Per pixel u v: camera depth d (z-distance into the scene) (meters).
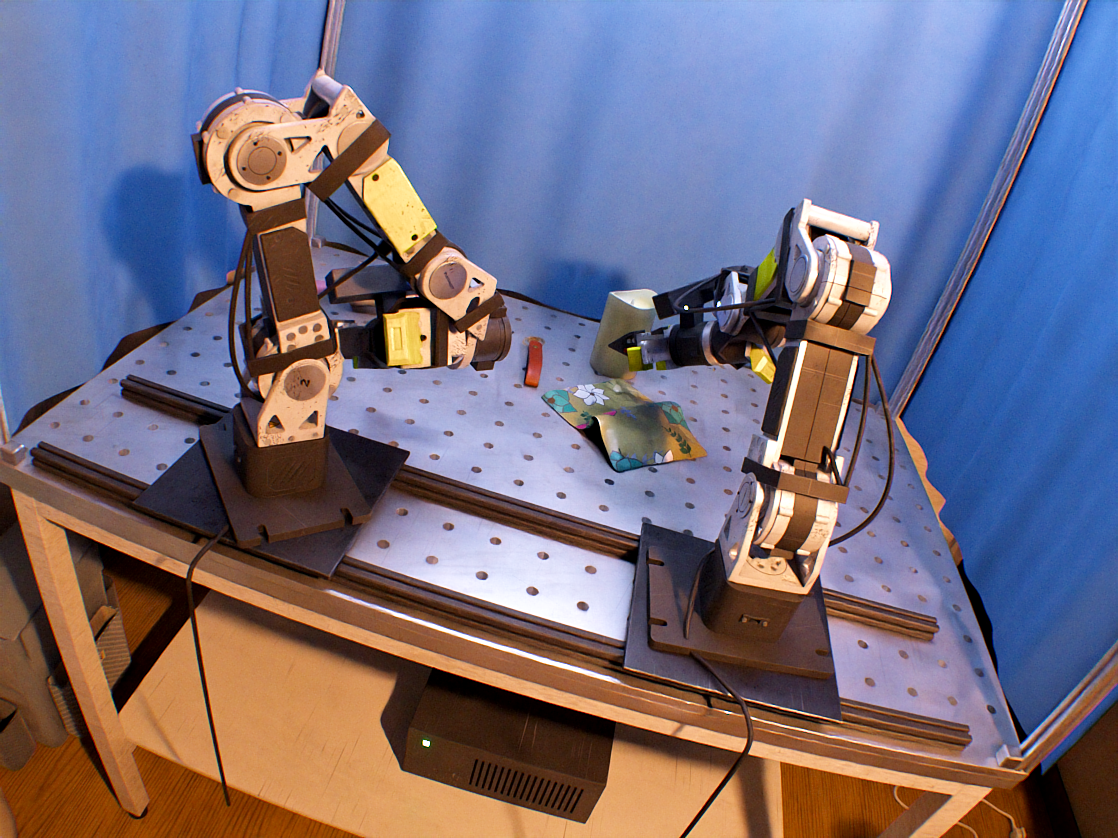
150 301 0.871
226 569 0.624
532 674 0.626
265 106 0.462
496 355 0.729
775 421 0.613
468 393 0.952
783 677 0.629
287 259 0.536
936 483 1.058
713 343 0.868
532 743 1.013
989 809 1.476
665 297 0.851
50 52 0.540
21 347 0.654
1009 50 0.933
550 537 0.755
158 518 0.626
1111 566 0.606
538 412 0.956
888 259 1.126
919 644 0.748
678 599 0.671
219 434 0.697
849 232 0.638
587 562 0.736
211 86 0.841
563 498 0.827
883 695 0.671
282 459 0.630
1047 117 0.941
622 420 0.920
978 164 1.033
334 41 1.048
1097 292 0.755
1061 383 0.795
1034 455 0.811
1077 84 0.872
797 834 1.346
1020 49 0.930
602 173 1.133
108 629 1.130
